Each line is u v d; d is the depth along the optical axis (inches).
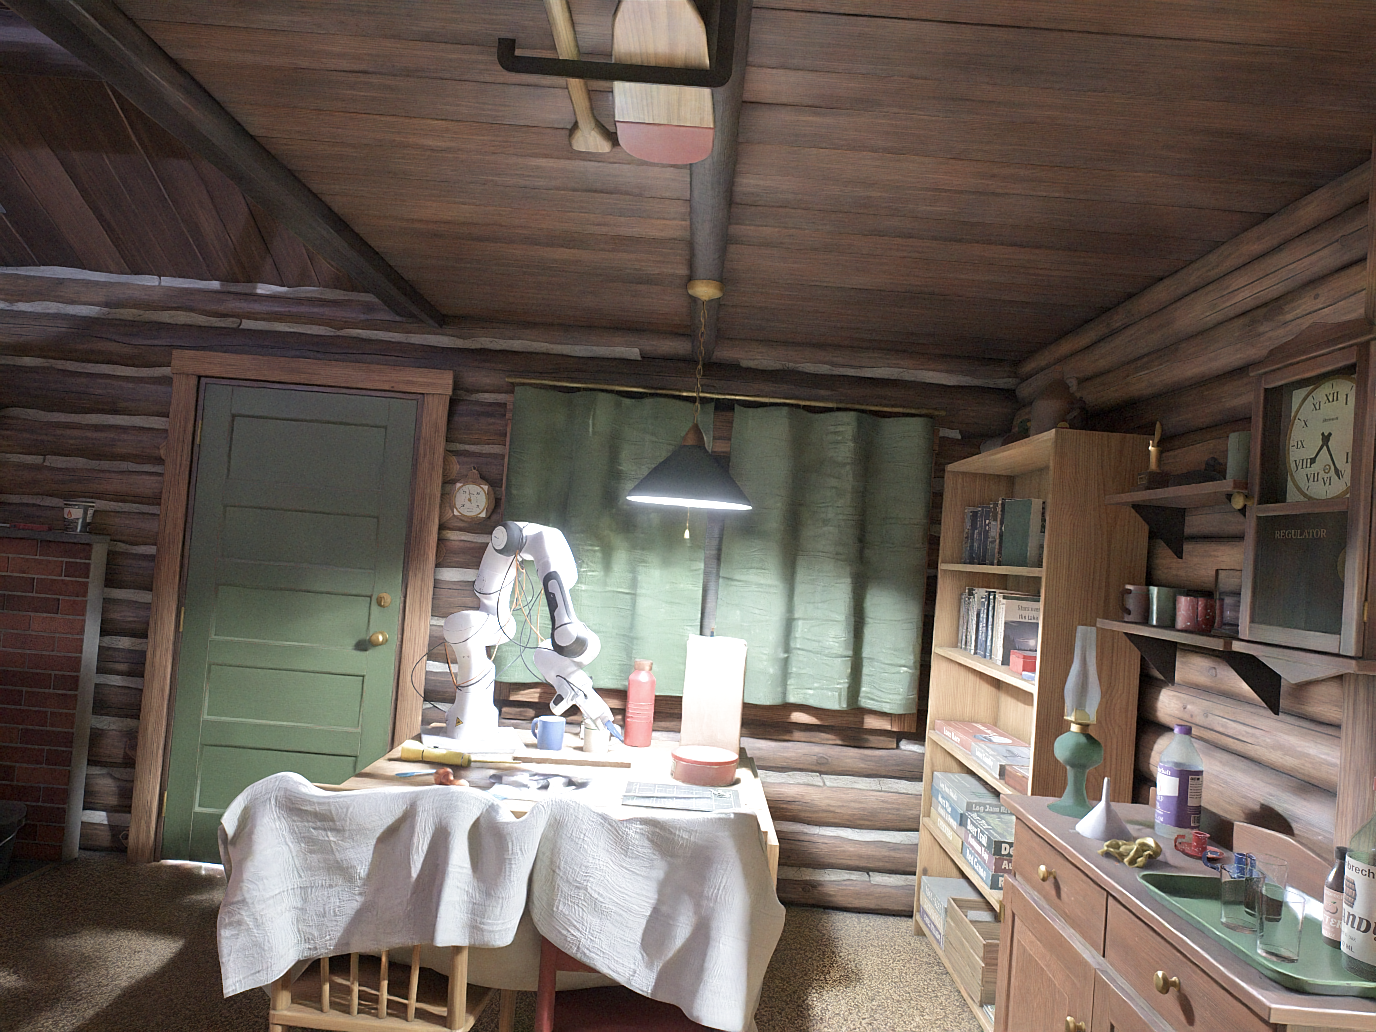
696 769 97.19
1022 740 124.99
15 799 136.03
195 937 116.00
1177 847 70.36
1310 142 67.58
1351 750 62.18
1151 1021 58.83
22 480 142.42
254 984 64.45
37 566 137.04
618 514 138.21
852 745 141.37
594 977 70.89
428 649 141.61
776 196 85.60
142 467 143.55
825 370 143.88
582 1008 71.74
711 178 73.42
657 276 113.68
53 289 143.31
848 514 134.74
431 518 140.47
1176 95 62.55
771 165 78.87
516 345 143.79
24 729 136.27
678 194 86.96
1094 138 69.59
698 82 48.83
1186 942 53.96
